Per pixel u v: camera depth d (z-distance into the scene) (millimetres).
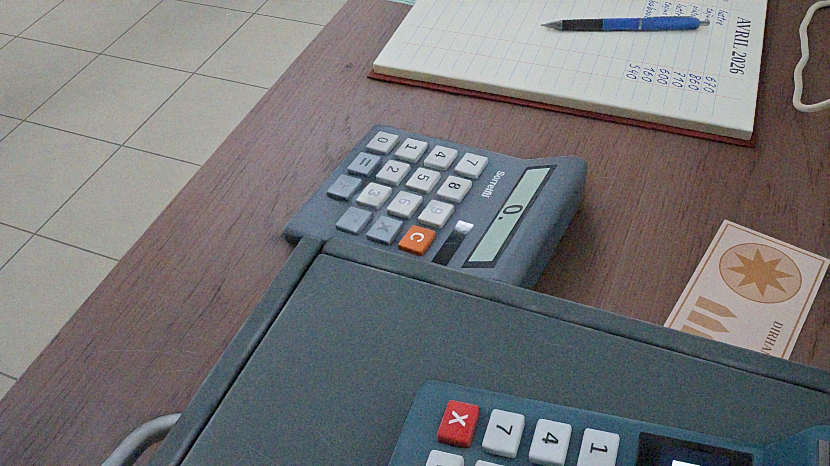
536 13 704
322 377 339
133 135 1860
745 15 686
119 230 1640
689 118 592
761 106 618
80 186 1744
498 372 336
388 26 725
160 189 1722
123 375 473
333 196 545
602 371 334
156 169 1769
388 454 312
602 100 612
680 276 503
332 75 676
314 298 370
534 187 515
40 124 1912
